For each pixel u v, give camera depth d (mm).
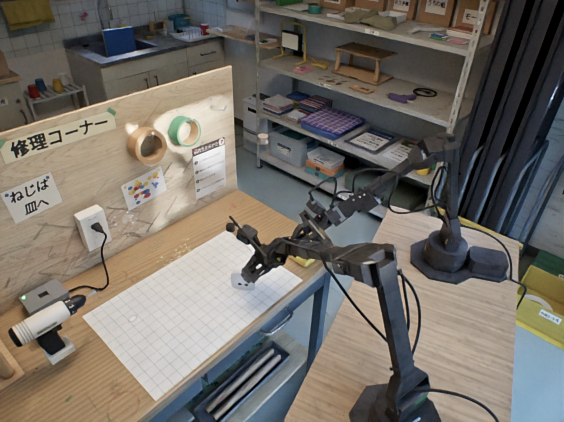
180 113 1335
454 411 952
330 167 3055
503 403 969
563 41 1687
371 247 827
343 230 2854
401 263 1353
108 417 932
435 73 2605
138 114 1222
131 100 1186
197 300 1216
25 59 3157
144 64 3290
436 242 1316
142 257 1362
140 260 1350
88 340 1097
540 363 2033
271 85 3629
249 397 1632
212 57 3760
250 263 1129
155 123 1279
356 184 2970
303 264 1336
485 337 1122
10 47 3044
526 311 2194
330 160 3179
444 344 1102
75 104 3554
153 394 979
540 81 1782
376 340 1109
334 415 940
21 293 1176
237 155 3674
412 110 2340
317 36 3088
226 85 1431
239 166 3521
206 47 3665
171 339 1105
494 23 2260
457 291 1258
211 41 3648
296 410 948
